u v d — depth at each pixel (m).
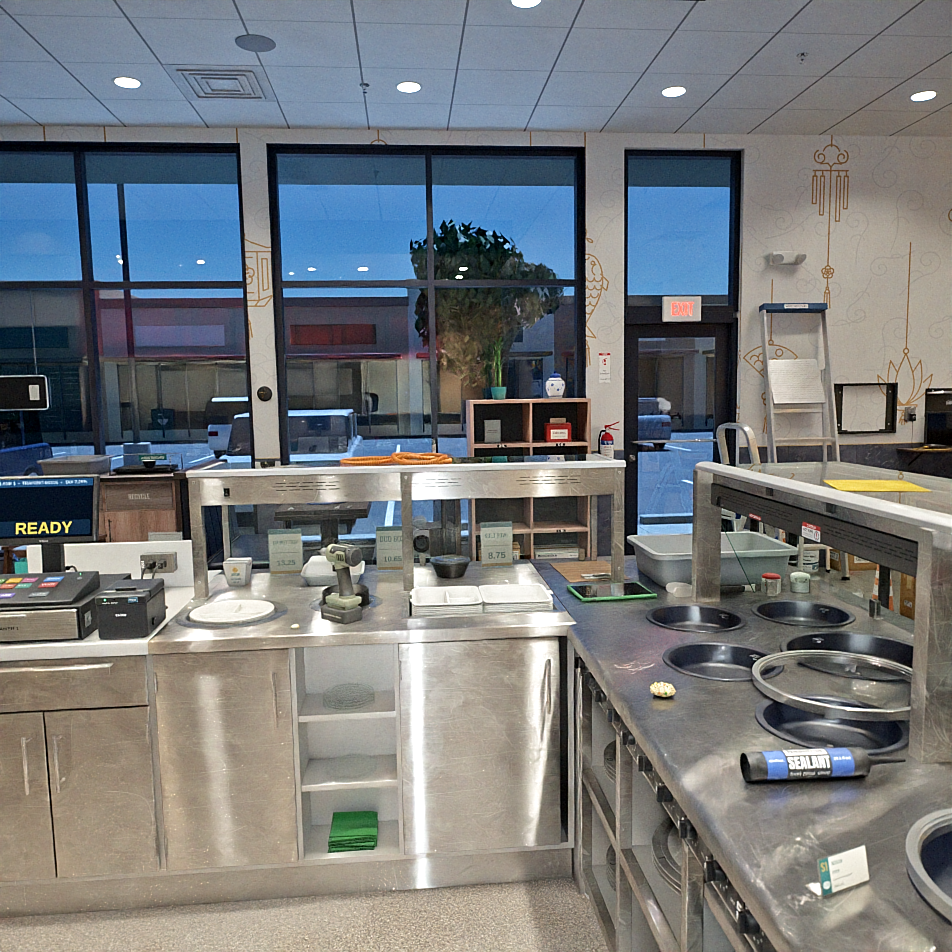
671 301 6.519
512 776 2.416
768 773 1.377
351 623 2.404
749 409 6.662
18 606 2.258
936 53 4.912
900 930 1.007
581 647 2.179
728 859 1.187
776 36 4.637
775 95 5.574
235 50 4.700
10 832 2.296
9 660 2.234
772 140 6.436
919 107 5.862
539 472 2.763
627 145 6.336
